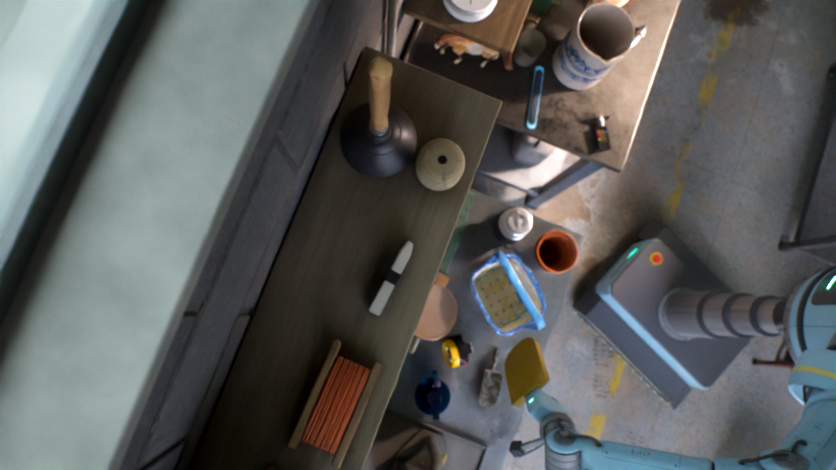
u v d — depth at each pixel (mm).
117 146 538
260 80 554
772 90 2698
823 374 1218
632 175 2608
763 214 2631
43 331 517
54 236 526
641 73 1722
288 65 576
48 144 499
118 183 535
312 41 689
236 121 548
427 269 977
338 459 918
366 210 981
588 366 2506
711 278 2444
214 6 558
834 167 2540
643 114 2641
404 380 1614
